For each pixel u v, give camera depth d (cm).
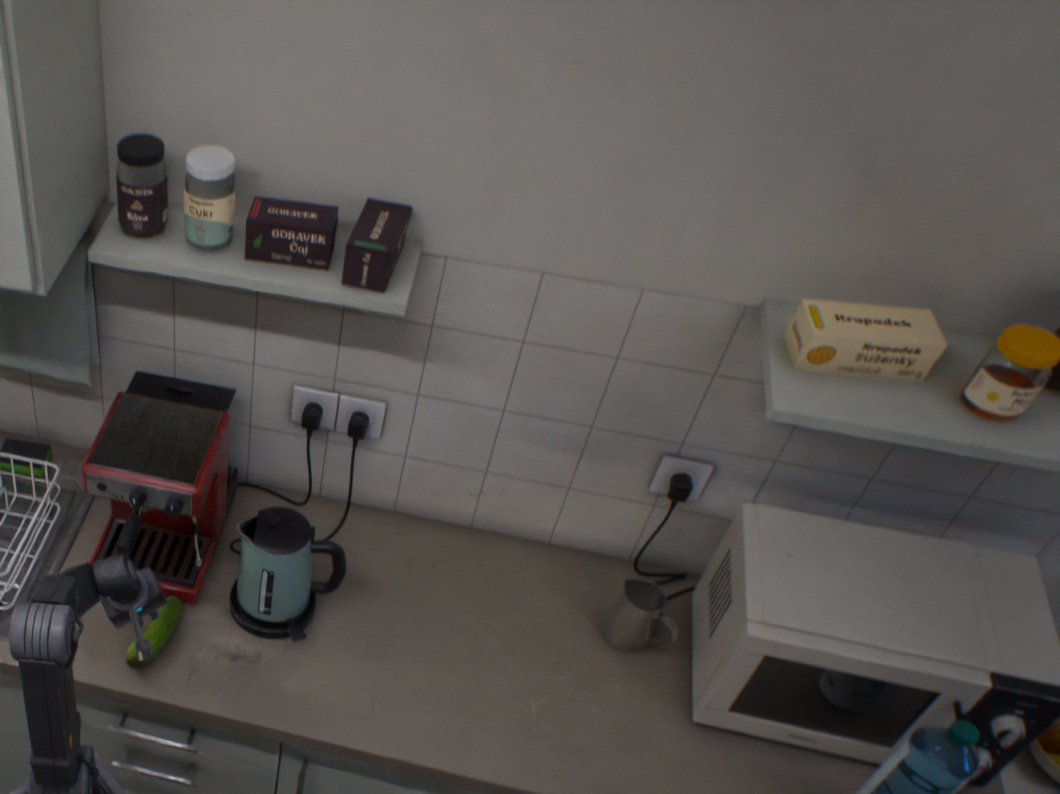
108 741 212.0
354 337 191.6
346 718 188.8
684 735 186.7
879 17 135.4
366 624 201.7
